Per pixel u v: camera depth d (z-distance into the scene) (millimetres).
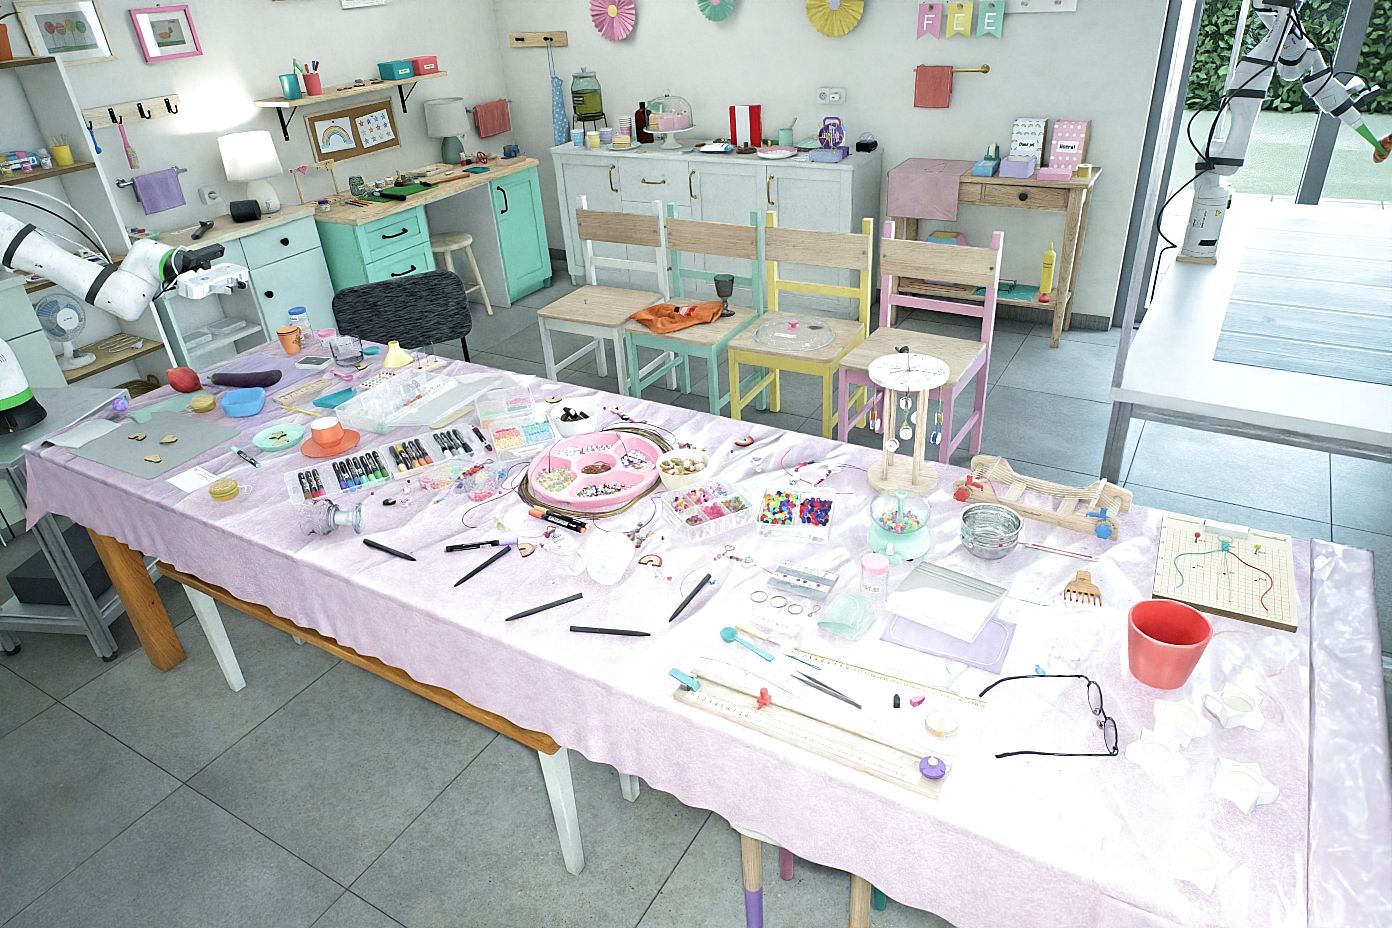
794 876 1896
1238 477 3104
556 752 1744
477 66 5220
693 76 4779
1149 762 1157
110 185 3667
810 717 1275
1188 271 2656
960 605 1448
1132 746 1178
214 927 1882
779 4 4372
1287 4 2366
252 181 4000
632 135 5141
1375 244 2748
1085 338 4210
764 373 3721
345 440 2120
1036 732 1238
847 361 3067
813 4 4247
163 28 3708
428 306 3008
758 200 4465
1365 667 1302
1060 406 3641
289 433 2193
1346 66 3438
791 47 4437
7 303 3060
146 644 2556
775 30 4440
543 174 5605
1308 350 2134
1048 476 3190
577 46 5062
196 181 3963
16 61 3032
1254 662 1325
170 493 1979
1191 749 1196
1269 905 1003
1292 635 1368
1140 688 1295
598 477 1866
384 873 1967
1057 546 1601
